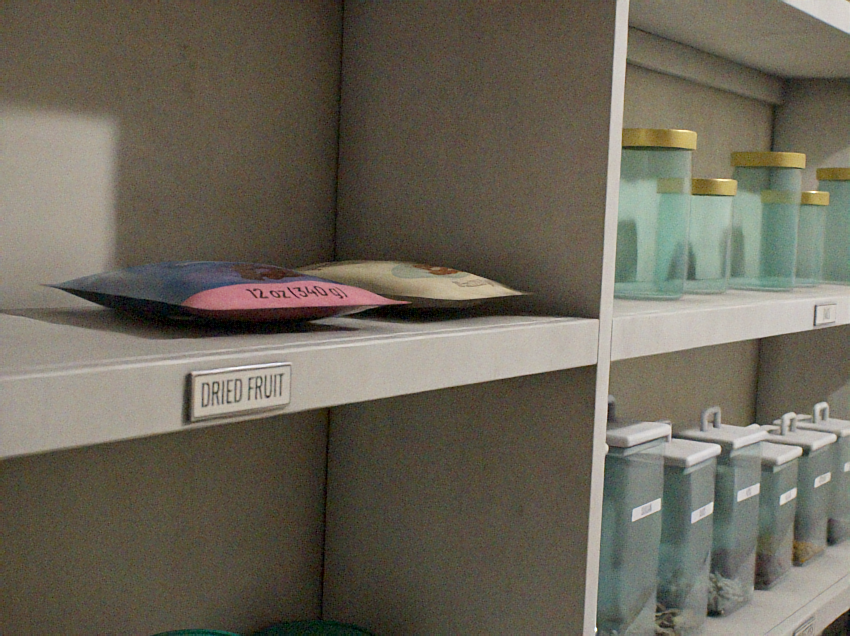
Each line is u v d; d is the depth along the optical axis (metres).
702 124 1.782
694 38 1.605
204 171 0.978
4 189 0.828
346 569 1.123
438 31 1.042
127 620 0.948
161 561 0.973
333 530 1.130
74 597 0.904
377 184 1.085
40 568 0.877
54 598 0.889
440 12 1.040
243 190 1.016
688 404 1.822
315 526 1.128
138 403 0.581
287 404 0.664
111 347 0.636
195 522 1.000
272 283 0.759
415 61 1.056
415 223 1.063
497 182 1.015
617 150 0.968
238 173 1.009
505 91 1.007
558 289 0.987
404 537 1.084
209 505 1.012
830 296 1.467
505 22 1.004
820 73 1.903
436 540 1.064
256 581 1.067
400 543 1.087
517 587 1.020
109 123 0.896
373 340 0.731
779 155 1.484
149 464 0.954
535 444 1.005
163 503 0.970
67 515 0.893
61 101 0.860
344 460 1.119
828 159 1.970
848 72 1.878
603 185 0.960
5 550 0.851
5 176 0.827
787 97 2.003
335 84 1.101
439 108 1.044
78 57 0.869
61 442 0.546
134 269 0.793
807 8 1.306
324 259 1.108
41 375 0.534
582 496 0.982
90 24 0.875
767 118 1.997
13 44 0.824
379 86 1.079
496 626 1.033
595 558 0.994
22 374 0.528
